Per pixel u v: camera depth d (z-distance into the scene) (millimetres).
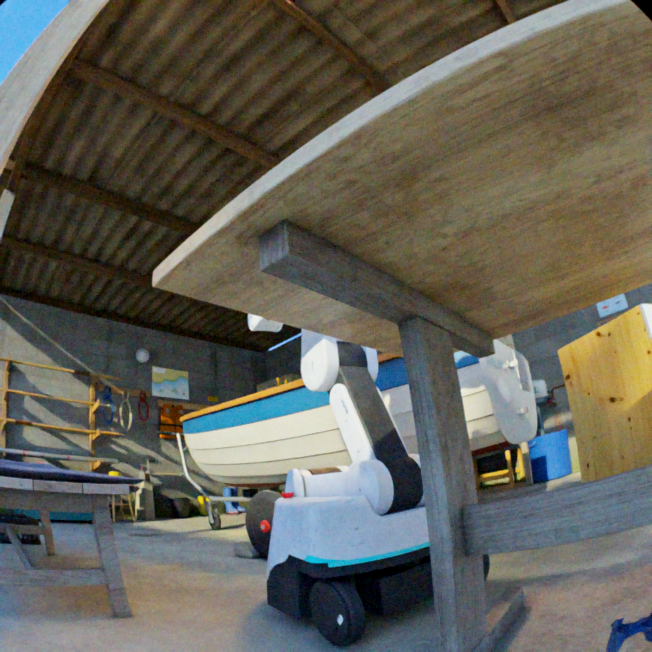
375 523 837
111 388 4696
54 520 3311
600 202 454
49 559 1516
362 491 969
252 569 1682
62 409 4103
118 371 4865
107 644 674
